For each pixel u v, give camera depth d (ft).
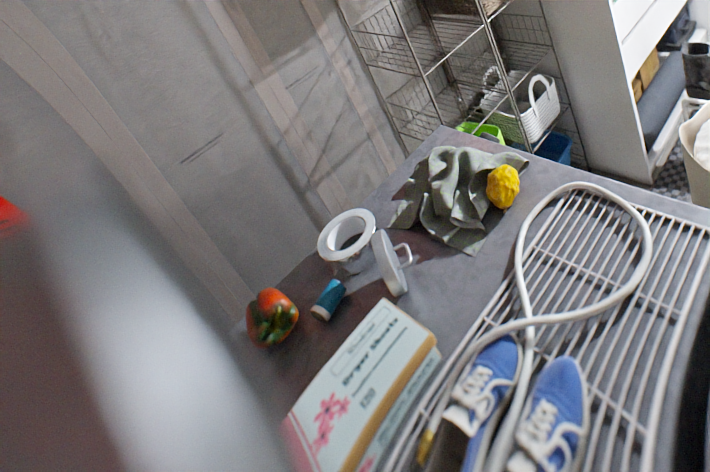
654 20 6.546
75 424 0.233
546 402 1.858
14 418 0.235
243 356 0.497
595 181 2.962
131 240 0.274
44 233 0.279
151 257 0.269
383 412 2.010
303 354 2.513
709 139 4.993
